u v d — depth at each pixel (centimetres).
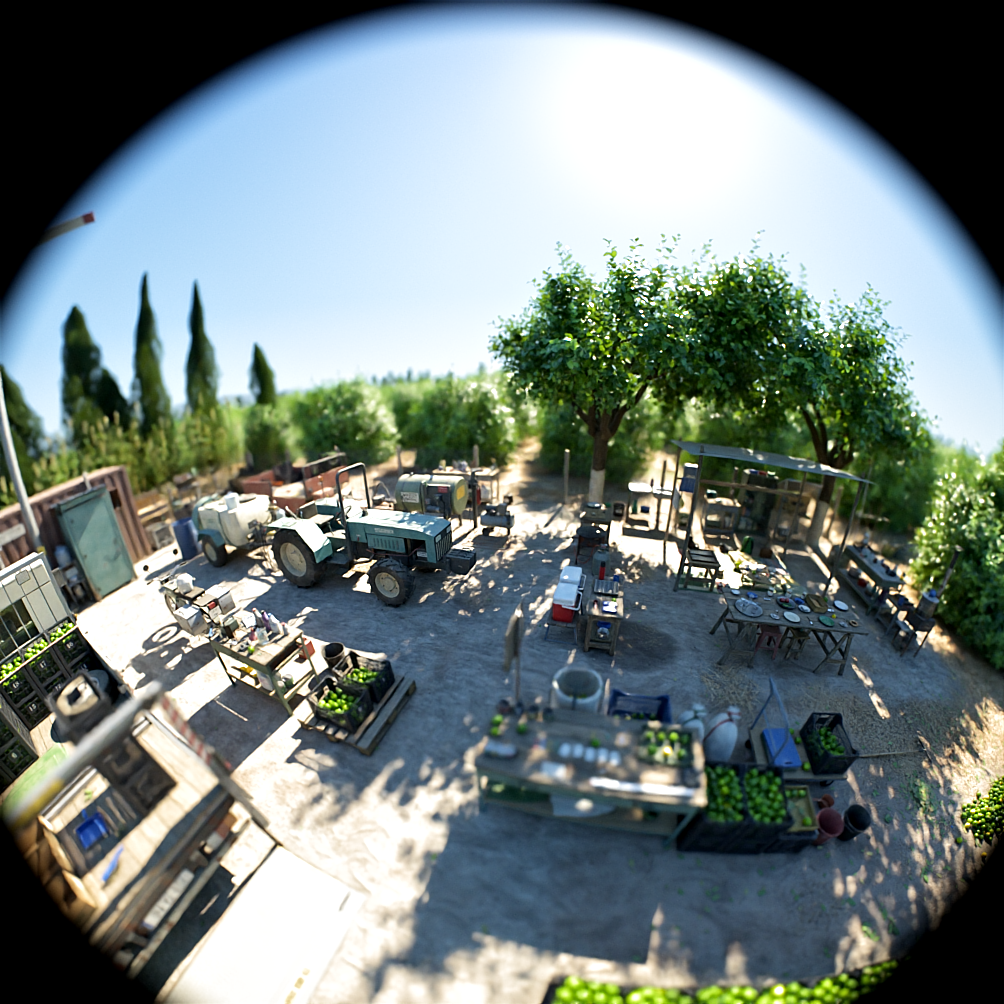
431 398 1209.7
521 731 245.8
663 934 158.6
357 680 365.1
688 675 393.6
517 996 130.3
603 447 807.1
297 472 1006.4
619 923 171.4
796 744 261.0
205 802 160.9
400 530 512.1
